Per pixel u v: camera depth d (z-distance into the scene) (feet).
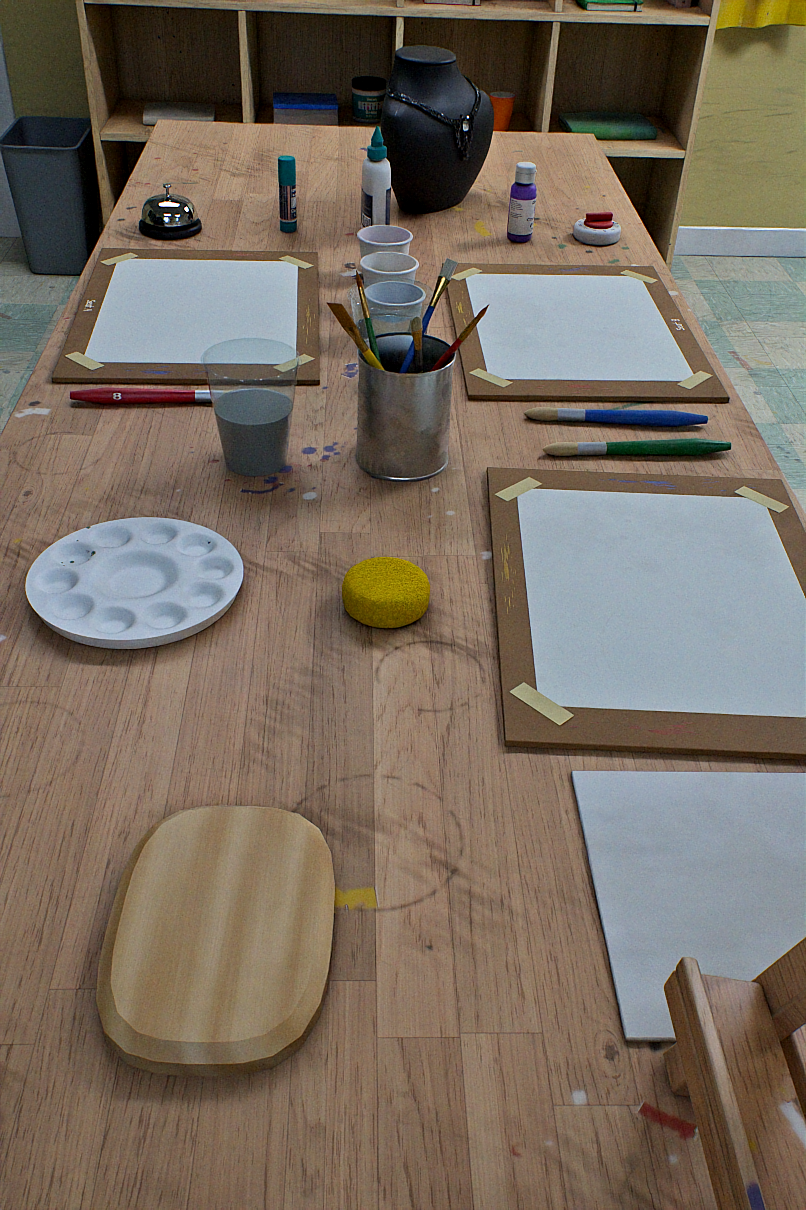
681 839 2.461
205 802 2.509
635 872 2.384
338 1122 1.950
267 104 11.181
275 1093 1.987
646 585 3.178
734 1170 1.493
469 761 2.639
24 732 2.662
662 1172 1.905
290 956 2.135
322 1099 1.981
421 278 4.950
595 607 3.089
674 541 3.358
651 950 2.233
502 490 3.549
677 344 4.455
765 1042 1.692
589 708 2.768
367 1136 1.933
